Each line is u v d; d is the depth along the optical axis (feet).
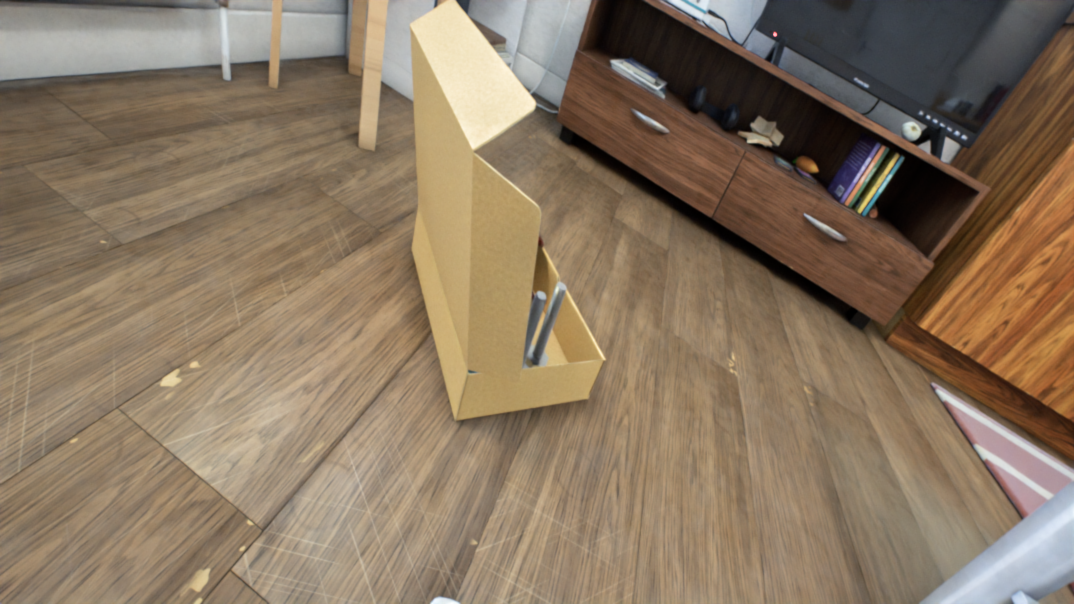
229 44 3.119
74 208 1.793
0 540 1.052
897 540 2.424
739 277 4.321
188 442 1.361
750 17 4.843
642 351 2.723
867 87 4.232
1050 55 4.044
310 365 1.722
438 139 1.621
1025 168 3.843
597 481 1.884
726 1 5.058
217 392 1.504
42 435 1.227
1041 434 4.485
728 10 5.081
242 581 1.180
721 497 2.114
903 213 4.801
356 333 1.924
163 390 1.439
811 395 3.205
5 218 1.640
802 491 2.392
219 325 1.685
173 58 2.808
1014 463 3.755
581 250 3.358
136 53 2.607
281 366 1.669
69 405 1.303
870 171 4.248
